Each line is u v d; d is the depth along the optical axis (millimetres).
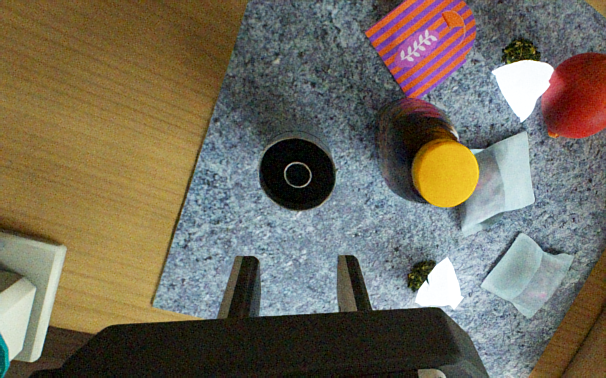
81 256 337
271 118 341
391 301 444
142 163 325
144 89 308
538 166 436
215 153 338
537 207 456
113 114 308
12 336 308
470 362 123
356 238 404
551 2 375
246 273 157
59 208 320
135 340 102
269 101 335
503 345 520
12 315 297
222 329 110
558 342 550
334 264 407
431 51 352
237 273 156
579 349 563
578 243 494
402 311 131
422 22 342
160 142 324
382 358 112
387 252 420
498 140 411
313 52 332
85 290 348
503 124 406
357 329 120
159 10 293
